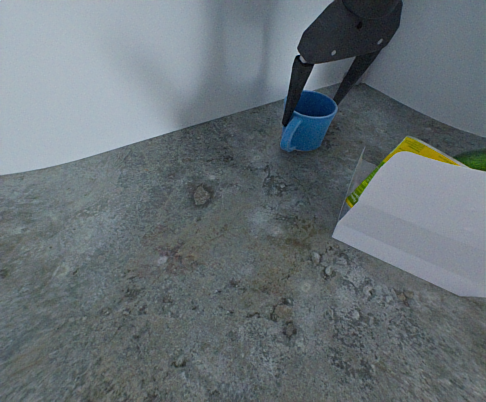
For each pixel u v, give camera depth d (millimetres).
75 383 236
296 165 438
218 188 392
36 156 380
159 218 349
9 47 310
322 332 269
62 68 330
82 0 308
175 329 262
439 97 545
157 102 421
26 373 243
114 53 344
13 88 327
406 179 179
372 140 499
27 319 266
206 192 385
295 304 286
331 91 620
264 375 241
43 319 265
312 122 406
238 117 521
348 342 265
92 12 315
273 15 431
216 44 410
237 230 345
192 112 472
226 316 273
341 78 647
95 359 244
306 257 325
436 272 291
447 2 511
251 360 249
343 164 447
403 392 246
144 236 330
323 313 282
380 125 537
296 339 263
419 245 254
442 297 304
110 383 234
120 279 291
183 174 406
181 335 259
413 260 295
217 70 442
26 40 310
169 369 240
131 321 264
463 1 500
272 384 238
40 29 308
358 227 293
